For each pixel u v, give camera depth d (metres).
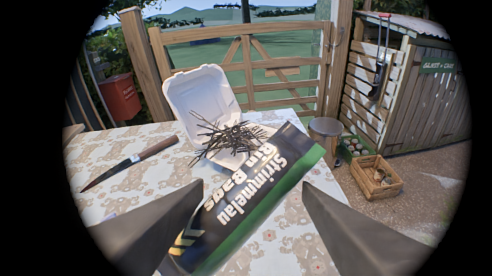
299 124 0.729
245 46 1.774
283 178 0.115
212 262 0.098
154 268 0.061
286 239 0.350
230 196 0.109
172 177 0.509
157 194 0.456
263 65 1.921
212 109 0.610
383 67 1.363
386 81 1.405
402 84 1.297
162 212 0.074
